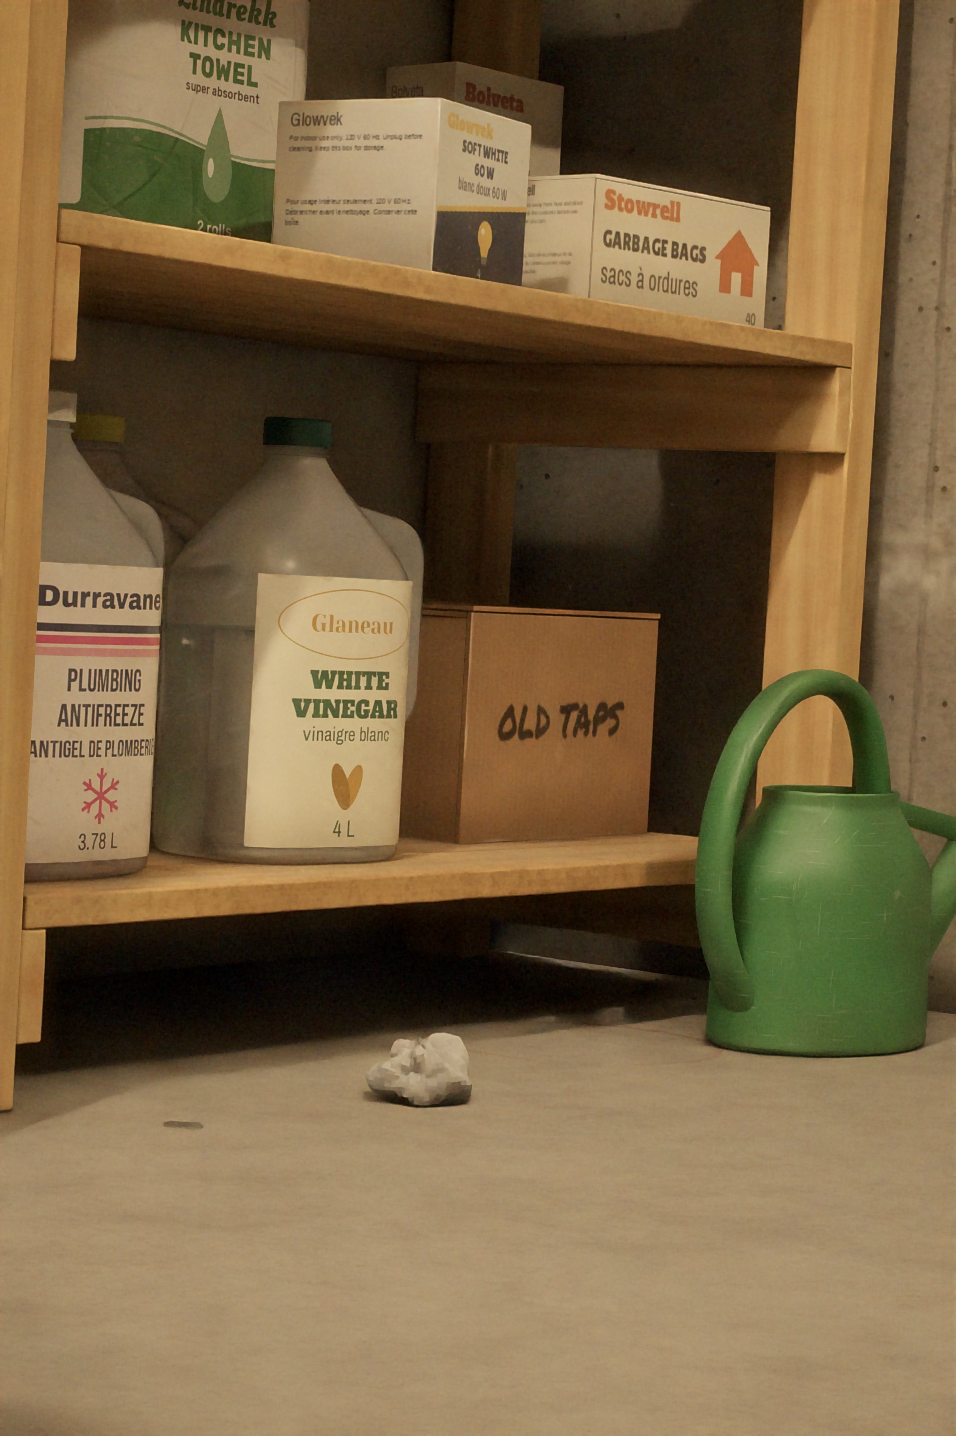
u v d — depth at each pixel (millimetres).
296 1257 1539
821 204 2567
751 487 2697
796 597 2580
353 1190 1713
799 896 2292
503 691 2461
